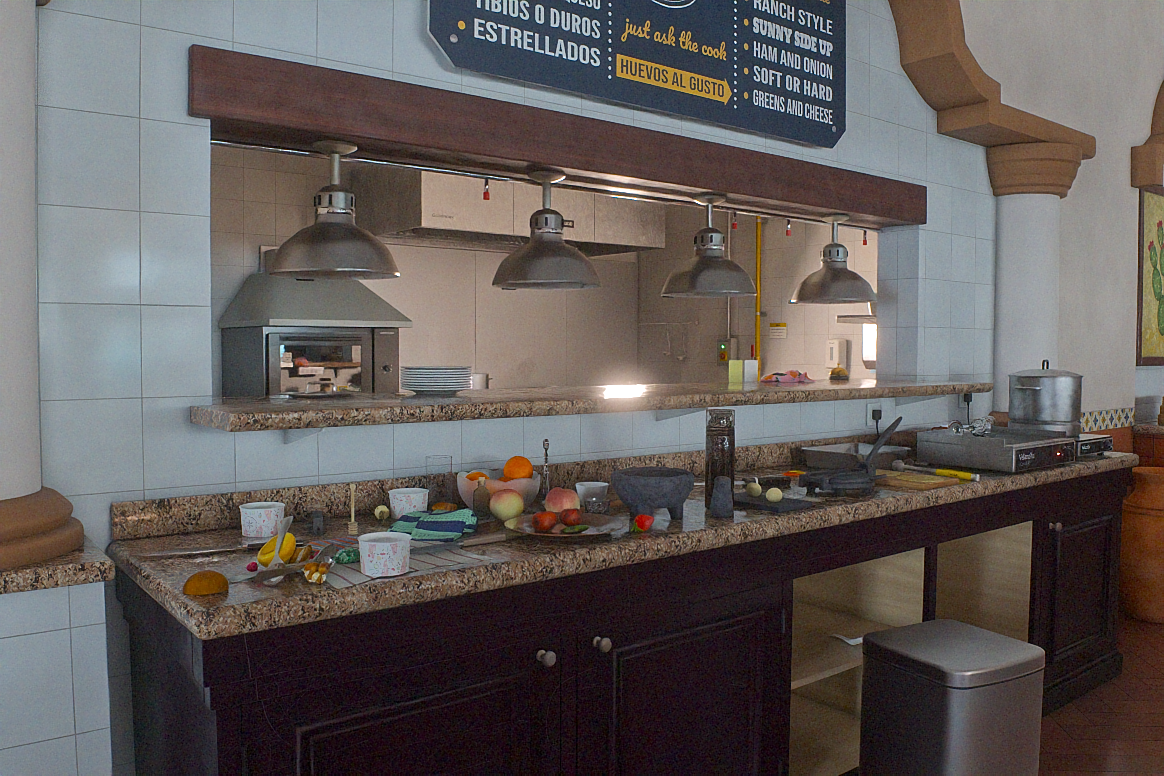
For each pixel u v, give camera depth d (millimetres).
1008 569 3286
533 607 1844
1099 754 2935
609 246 6961
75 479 1911
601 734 1997
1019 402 3653
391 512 2242
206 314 2066
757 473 3061
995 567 3325
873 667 2222
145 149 1971
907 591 2837
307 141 2300
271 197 5742
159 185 1992
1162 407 4980
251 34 2100
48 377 1872
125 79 1939
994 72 3930
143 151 1968
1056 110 4295
